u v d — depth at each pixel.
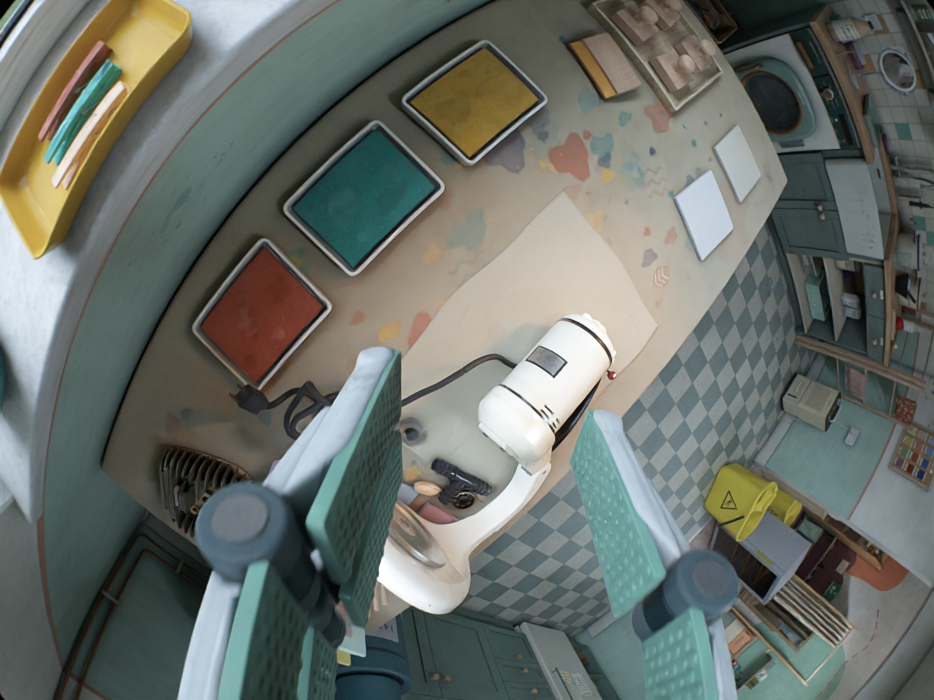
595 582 2.120
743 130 0.467
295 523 0.055
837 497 1.483
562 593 2.056
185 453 0.377
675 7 0.313
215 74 0.119
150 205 0.189
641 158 0.437
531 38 0.349
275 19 0.116
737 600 3.580
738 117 0.457
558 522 1.802
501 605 1.932
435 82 0.335
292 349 0.379
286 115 0.274
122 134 0.107
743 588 3.602
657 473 1.916
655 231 0.475
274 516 0.052
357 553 0.082
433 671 1.143
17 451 0.116
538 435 0.367
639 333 0.514
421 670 1.117
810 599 2.235
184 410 0.376
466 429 0.484
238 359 0.369
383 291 0.407
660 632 0.062
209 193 0.266
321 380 0.417
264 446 0.419
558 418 0.379
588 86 0.387
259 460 0.422
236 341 0.363
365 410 0.084
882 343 1.176
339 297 0.396
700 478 2.091
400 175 0.361
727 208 0.501
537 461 0.448
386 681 0.630
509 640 1.729
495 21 0.332
